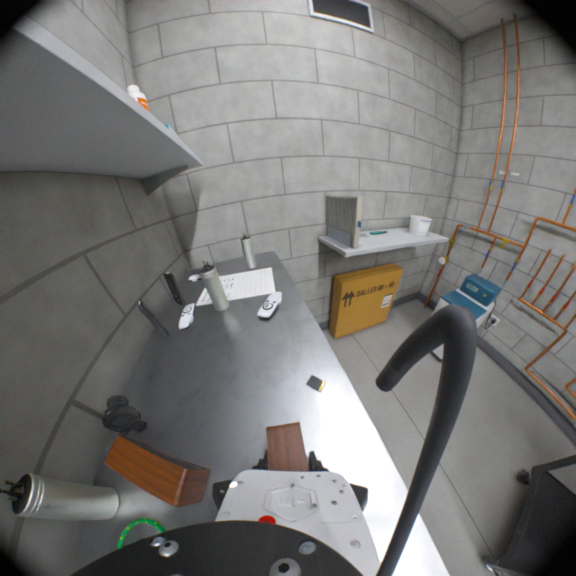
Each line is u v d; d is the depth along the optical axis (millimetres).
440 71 395
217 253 896
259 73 425
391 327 1398
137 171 367
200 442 197
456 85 438
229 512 56
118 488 115
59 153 112
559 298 350
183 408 244
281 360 322
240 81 434
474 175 721
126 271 377
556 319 370
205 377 300
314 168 746
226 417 232
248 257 692
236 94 468
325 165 745
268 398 257
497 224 685
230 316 460
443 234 1175
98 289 272
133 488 122
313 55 392
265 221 861
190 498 111
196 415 234
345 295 1115
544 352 420
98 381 218
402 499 105
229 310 485
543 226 385
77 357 189
